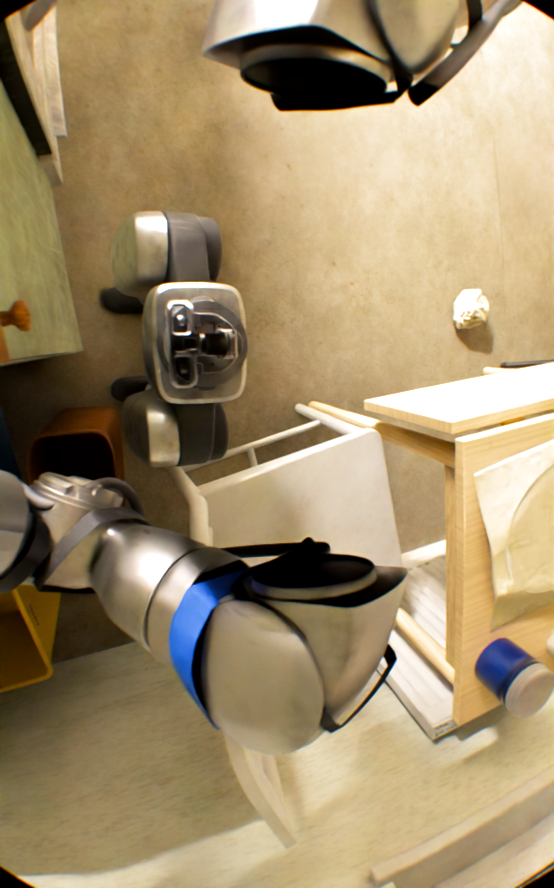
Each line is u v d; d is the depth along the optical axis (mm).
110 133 1020
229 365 430
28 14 210
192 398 480
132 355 1161
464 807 725
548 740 819
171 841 734
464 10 162
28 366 1083
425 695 925
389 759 855
